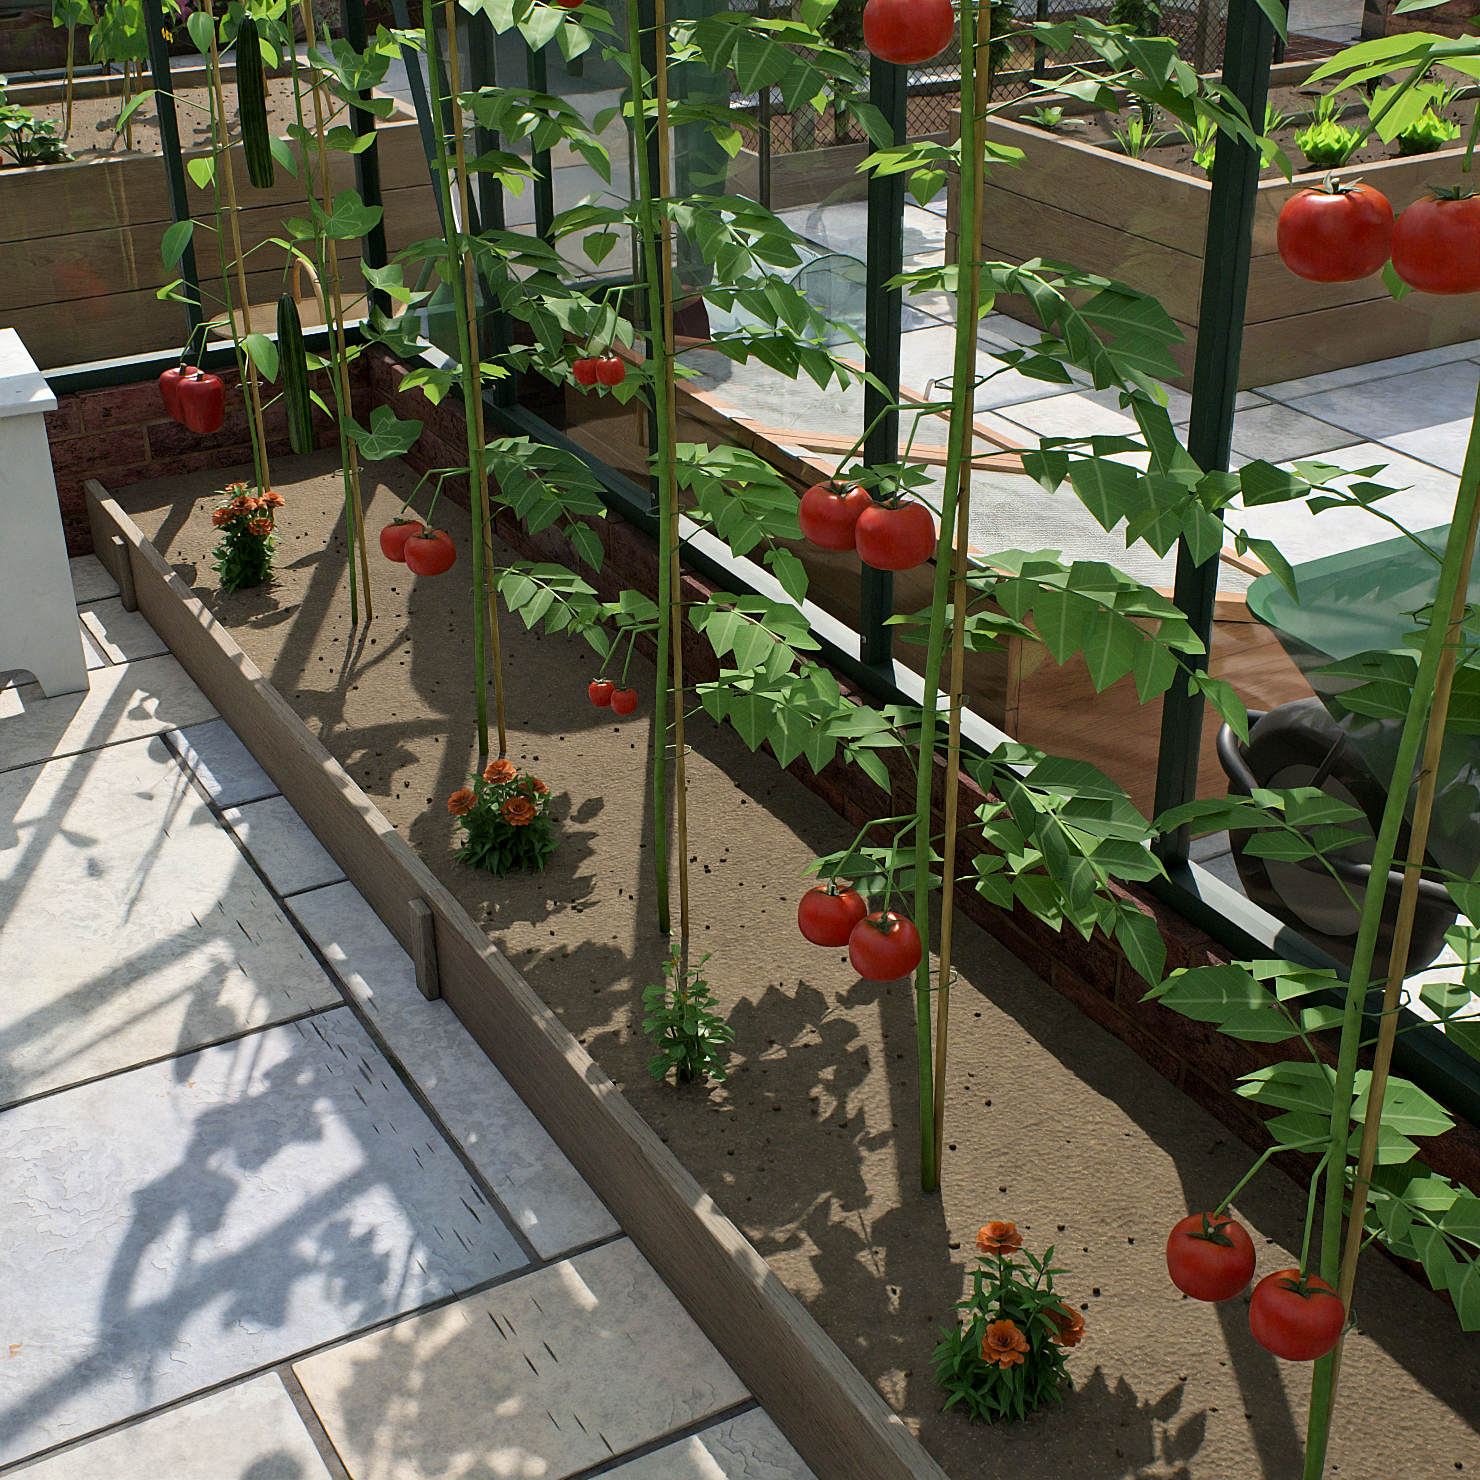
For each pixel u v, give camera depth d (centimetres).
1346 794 257.5
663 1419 207.4
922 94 696.3
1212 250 200.7
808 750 232.9
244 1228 232.5
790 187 613.0
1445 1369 195.0
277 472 400.2
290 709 308.7
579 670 324.7
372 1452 204.1
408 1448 204.5
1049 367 177.7
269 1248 229.6
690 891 268.5
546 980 252.1
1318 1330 150.6
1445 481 424.0
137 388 389.5
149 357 393.2
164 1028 265.2
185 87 577.3
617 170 372.5
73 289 490.4
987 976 251.4
